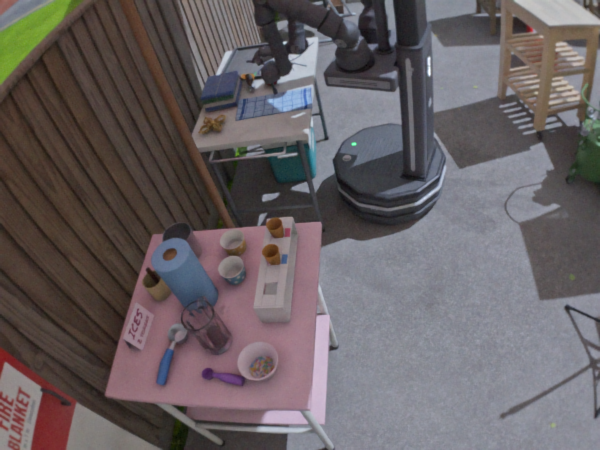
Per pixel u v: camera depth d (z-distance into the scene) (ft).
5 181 3.338
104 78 4.946
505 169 8.060
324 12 5.141
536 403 5.237
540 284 6.384
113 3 5.022
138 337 4.013
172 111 4.600
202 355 3.873
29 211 3.657
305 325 3.880
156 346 4.020
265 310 3.792
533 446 4.856
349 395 5.961
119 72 5.287
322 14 5.134
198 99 7.769
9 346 3.210
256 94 6.985
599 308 5.837
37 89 3.737
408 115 6.284
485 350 5.940
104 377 4.571
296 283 4.186
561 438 4.789
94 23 4.654
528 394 5.355
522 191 7.635
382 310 6.725
